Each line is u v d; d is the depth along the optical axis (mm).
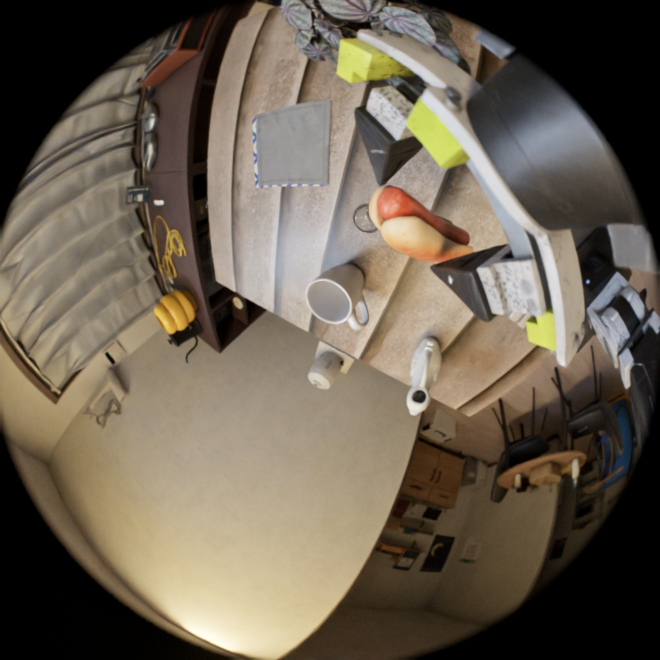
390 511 665
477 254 86
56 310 340
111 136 204
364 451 862
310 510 640
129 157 375
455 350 376
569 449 1027
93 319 549
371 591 939
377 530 601
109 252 556
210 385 918
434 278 317
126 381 767
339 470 784
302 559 474
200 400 853
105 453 479
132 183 472
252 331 1202
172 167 397
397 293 370
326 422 931
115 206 450
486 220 215
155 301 911
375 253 343
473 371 380
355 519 634
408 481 1729
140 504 417
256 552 460
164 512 448
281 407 937
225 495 604
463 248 138
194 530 447
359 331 474
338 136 234
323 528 591
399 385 1154
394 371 498
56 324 337
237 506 586
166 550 316
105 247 495
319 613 257
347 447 864
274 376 1040
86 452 411
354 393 1067
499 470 1017
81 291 455
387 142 61
